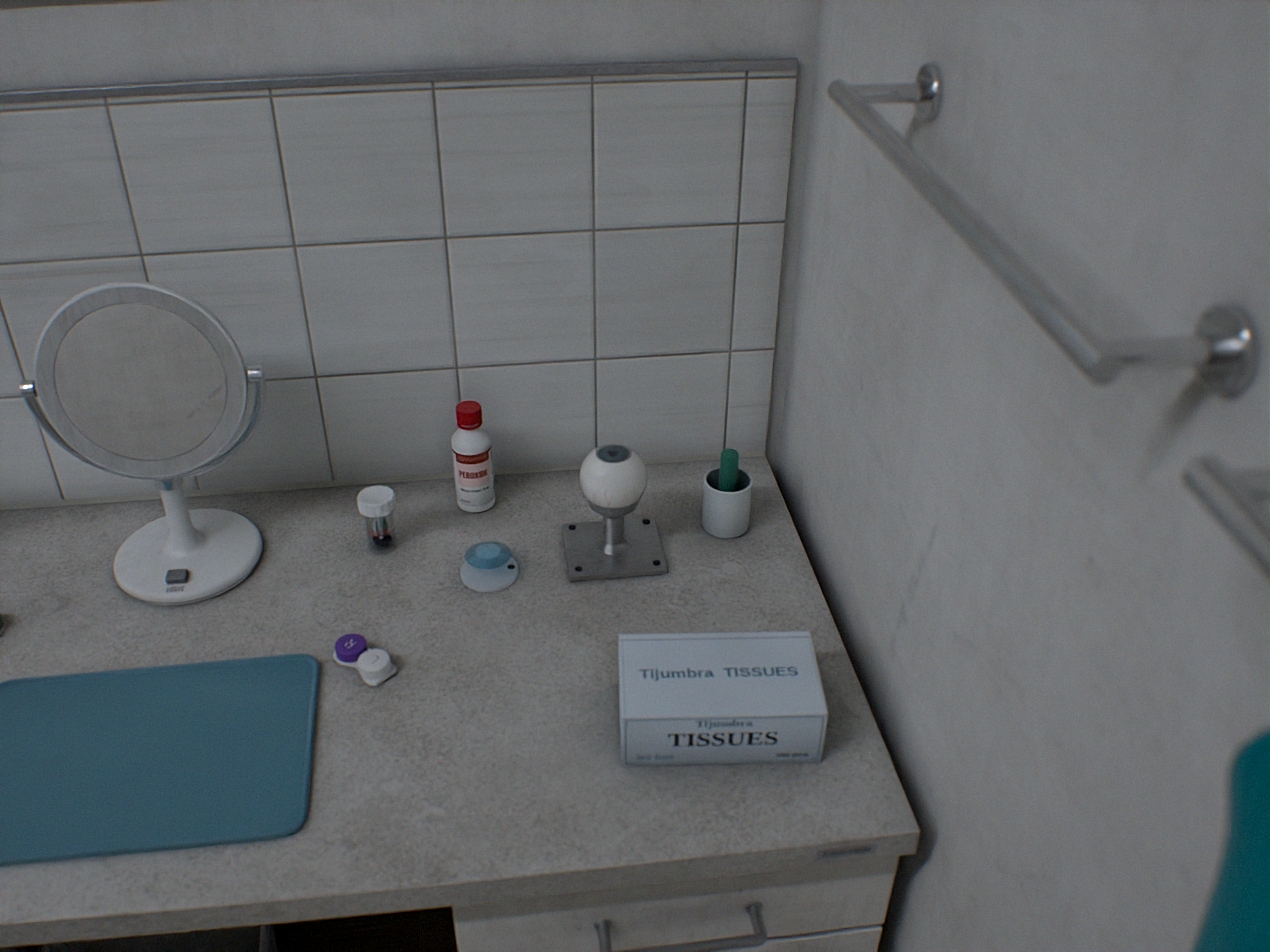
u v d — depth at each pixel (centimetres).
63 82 103.9
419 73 107.0
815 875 97.1
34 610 113.4
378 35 105.6
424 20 105.4
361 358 123.1
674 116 112.7
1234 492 41.6
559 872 89.2
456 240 117.0
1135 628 62.1
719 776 97.0
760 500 129.4
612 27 108.0
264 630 111.4
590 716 102.6
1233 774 37.7
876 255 99.3
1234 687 53.6
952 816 90.7
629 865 89.8
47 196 108.7
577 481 132.3
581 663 108.0
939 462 88.6
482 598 115.5
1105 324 63.0
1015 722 78.1
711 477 124.1
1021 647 76.4
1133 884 63.8
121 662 107.5
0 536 123.2
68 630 111.1
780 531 124.8
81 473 126.3
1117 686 64.4
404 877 88.5
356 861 89.7
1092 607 66.6
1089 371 50.4
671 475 133.4
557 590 116.6
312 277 117.2
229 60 105.0
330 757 98.4
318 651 109.1
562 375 127.5
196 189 110.4
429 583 117.4
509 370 126.3
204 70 105.2
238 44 104.3
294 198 112.3
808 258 120.1
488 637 110.9
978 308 79.4
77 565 119.3
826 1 107.3
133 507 127.7
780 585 117.4
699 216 119.0
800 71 112.7
